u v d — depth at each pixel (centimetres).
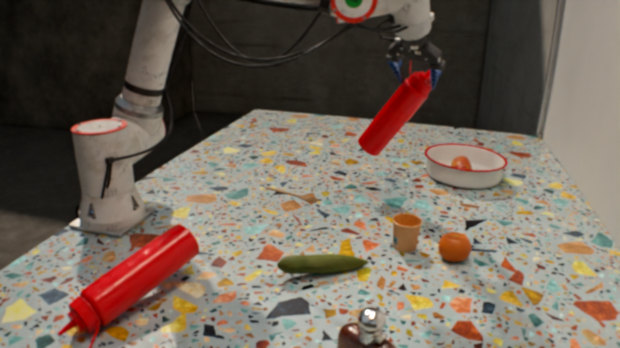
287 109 473.1
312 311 73.0
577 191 122.8
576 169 128.0
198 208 107.2
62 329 62.0
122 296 66.5
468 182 120.5
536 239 96.6
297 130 171.3
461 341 66.7
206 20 456.1
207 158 140.0
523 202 115.0
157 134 107.2
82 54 389.0
